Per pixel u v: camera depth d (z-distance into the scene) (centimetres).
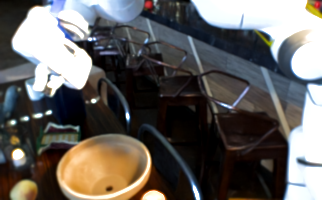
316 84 50.7
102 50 276.8
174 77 208.9
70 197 74.2
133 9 56.5
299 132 72.5
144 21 339.3
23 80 167.6
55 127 111.1
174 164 97.9
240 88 215.6
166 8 282.6
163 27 300.2
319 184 58.3
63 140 103.1
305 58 45.2
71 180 84.3
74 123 124.8
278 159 137.8
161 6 290.2
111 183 91.1
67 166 86.0
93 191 88.1
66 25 54.1
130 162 93.5
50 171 97.8
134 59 245.0
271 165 207.2
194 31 209.9
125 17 57.4
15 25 674.2
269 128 148.1
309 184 61.3
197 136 242.2
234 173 218.2
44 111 134.6
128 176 92.0
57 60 52.8
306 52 45.0
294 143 71.6
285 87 177.4
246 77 206.6
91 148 94.1
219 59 229.2
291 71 47.5
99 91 166.5
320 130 57.8
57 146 104.3
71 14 53.6
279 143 135.9
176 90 189.7
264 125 150.7
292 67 47.2
